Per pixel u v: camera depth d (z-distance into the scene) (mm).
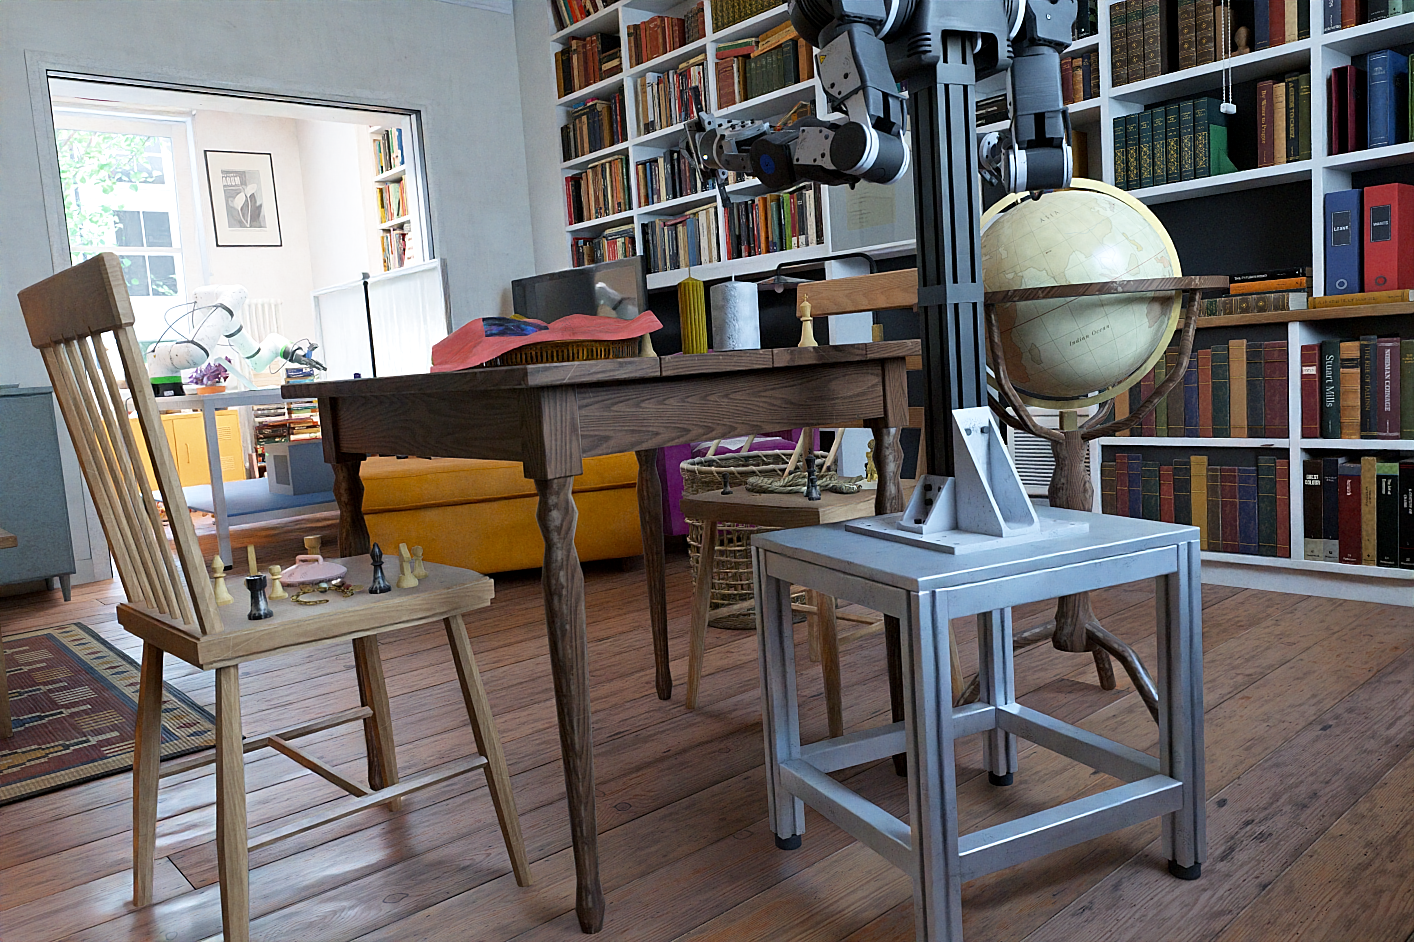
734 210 4442
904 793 1718
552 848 1609
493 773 1475
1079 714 2017
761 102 4232
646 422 1379
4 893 1588
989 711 1692
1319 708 1961
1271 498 2780
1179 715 1361
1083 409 3290
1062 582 1257
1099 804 1320
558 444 1281
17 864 1686
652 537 2230
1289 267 3040
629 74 4832
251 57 4634
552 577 1299
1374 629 2424
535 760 1977
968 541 1308
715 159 1450
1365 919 1270
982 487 1342
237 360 7314
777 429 1540
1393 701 1971
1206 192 3106
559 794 1812
